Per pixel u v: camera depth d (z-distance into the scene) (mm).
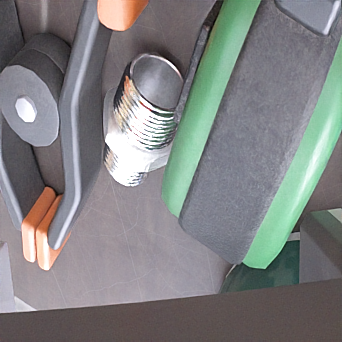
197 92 150
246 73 142
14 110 251
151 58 228
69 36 251
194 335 51
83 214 301
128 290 313
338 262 98
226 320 53
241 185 152
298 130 141
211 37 149
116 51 244
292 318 52
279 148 143
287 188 148
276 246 161
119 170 237
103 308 57
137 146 223
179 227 275
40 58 241
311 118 141
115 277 313
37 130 250
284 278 227
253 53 141
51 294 347
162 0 224
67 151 247
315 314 52
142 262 298
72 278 330
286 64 140
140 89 238
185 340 51
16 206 282
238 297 56
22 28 261
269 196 150
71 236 313
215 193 157
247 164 148
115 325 54
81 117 240
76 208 264
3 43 248
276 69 140
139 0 208
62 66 245
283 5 140
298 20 140
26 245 290
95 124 255
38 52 244
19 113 247
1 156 271
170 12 225
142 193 275
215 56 146
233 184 153
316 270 110
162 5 225
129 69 219
